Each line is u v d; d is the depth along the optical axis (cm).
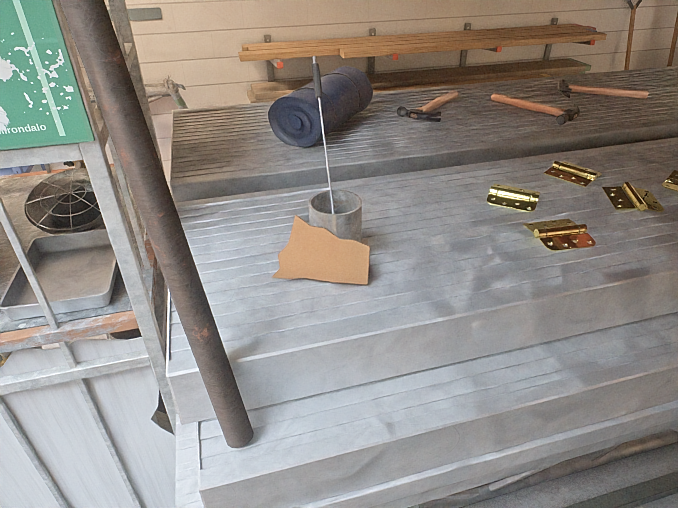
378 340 72.0
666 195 106.9
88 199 122.9
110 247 114.3
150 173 51.8
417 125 144.2
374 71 333.3
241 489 65.3
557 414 77.7
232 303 77.4
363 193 108.4
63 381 97.9
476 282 81.6
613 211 101.1
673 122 143.5
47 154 73.5
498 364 80.9
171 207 54.3
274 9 297.1
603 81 182.3
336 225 79.2
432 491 80.1
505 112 153.5
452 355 78.9
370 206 103.5
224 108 157.0
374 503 75.9
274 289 80.3
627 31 372.4
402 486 75.3
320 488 70.6
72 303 94.0
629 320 87.4
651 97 165.6
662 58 394.9
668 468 177.0
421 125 144.2
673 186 107.2
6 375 95.9
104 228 121.8
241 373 68.0
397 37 315.3
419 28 327.6
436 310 74.9
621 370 78.9
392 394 75.6
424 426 70.4
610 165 120.1
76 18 45.5
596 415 81.6
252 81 316.9
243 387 69.7
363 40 307.7
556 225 95.2
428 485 77.4
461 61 346.6
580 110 154.5
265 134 138.8
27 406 101.6
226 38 298.7
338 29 313.7
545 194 107.6
